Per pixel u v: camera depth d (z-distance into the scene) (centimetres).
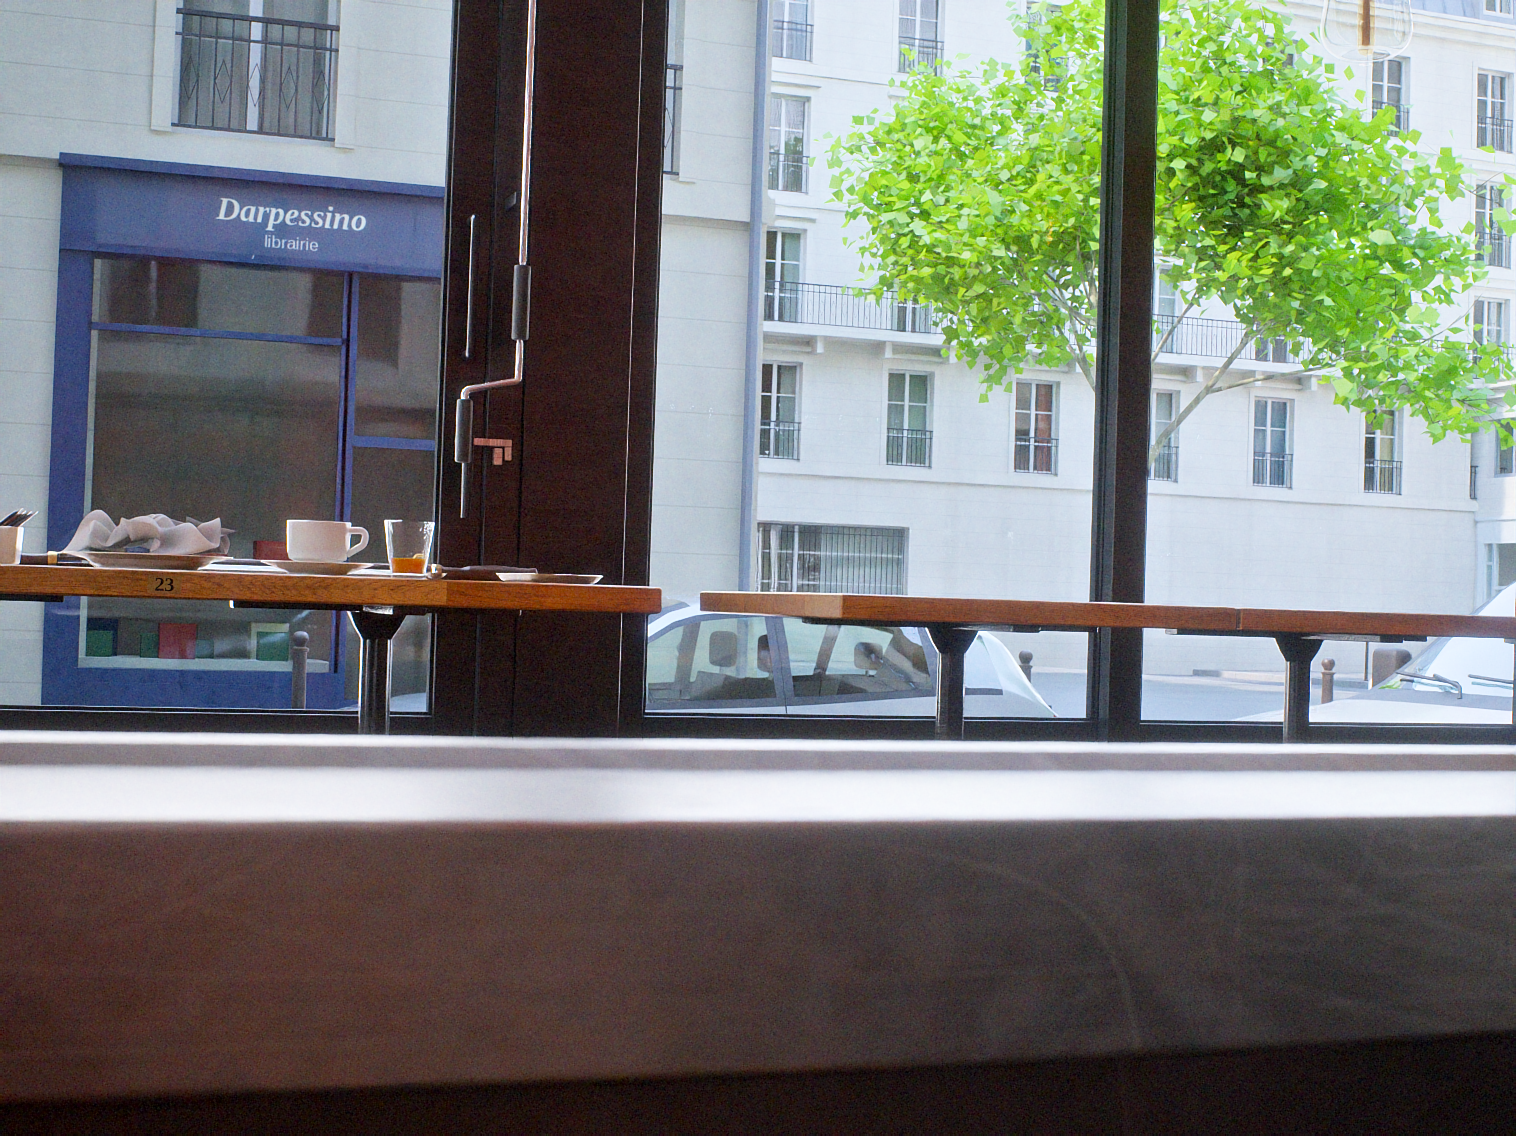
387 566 321.8
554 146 348.1
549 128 347.8
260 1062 30.0
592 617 350.9
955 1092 34.0
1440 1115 37.1
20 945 29.0
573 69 349.2
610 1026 31.8
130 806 31.1
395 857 30.7
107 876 29.3
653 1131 32.3
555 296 348.0
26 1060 29.0
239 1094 30.0
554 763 40.7
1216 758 45.9
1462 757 48.2
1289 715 342.8
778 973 32.7
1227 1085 35.7
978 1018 33.8
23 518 279.9
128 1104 29.7
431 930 30.9
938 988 33.6
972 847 33.8
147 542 274.9
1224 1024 35.3
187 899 29.7
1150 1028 34.8
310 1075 30.3
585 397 349.6
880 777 41.1
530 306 346.6
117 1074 29.4
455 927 31.0
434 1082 30.9
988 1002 33.9
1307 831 35.9
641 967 31.9
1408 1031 36.5
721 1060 32.3
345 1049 30.4
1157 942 34.9
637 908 31.9
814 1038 32.9
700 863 32.3
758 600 315.7
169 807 31.1
